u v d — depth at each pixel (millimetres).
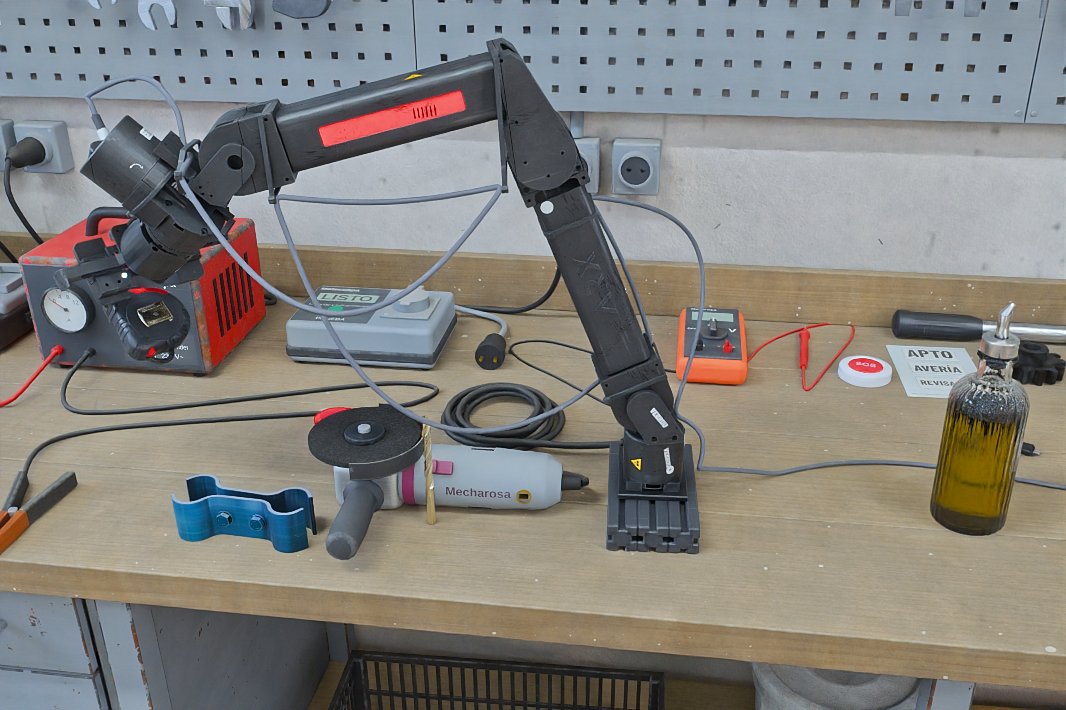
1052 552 1014
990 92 1331
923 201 1449
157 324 1011
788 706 1462
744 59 1356
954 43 1312
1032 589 963
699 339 1334
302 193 1578
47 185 1634
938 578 978
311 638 1790
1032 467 1154
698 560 1005
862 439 1212
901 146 1421
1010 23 1292
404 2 1387
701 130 1451
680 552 1017
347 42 1421
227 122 850
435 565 1000
